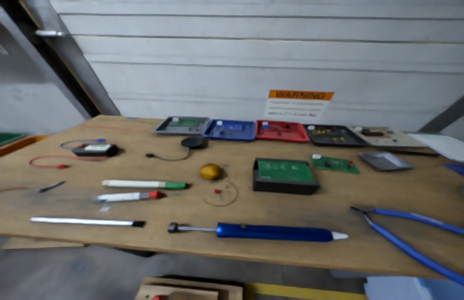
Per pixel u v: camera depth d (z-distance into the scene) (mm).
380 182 266
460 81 424
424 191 250
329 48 391
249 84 479
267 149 347
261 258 165
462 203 232
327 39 378
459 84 430
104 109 598
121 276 710
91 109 608
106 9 367
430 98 466
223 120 453
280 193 240
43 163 288
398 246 174
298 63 421
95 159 294
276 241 179
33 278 697
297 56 411
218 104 543
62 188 239
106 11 370
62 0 363
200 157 315
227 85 487
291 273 733
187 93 520
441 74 415
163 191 238
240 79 470
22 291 659
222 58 427
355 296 669
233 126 434
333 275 715
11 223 190
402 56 391
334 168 291
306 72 439
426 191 250
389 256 169
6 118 768
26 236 185
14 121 780
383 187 256
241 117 578
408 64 402
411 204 228
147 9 361
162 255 785
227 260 773
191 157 315
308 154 333
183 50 422
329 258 166
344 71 429
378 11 332
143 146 346
